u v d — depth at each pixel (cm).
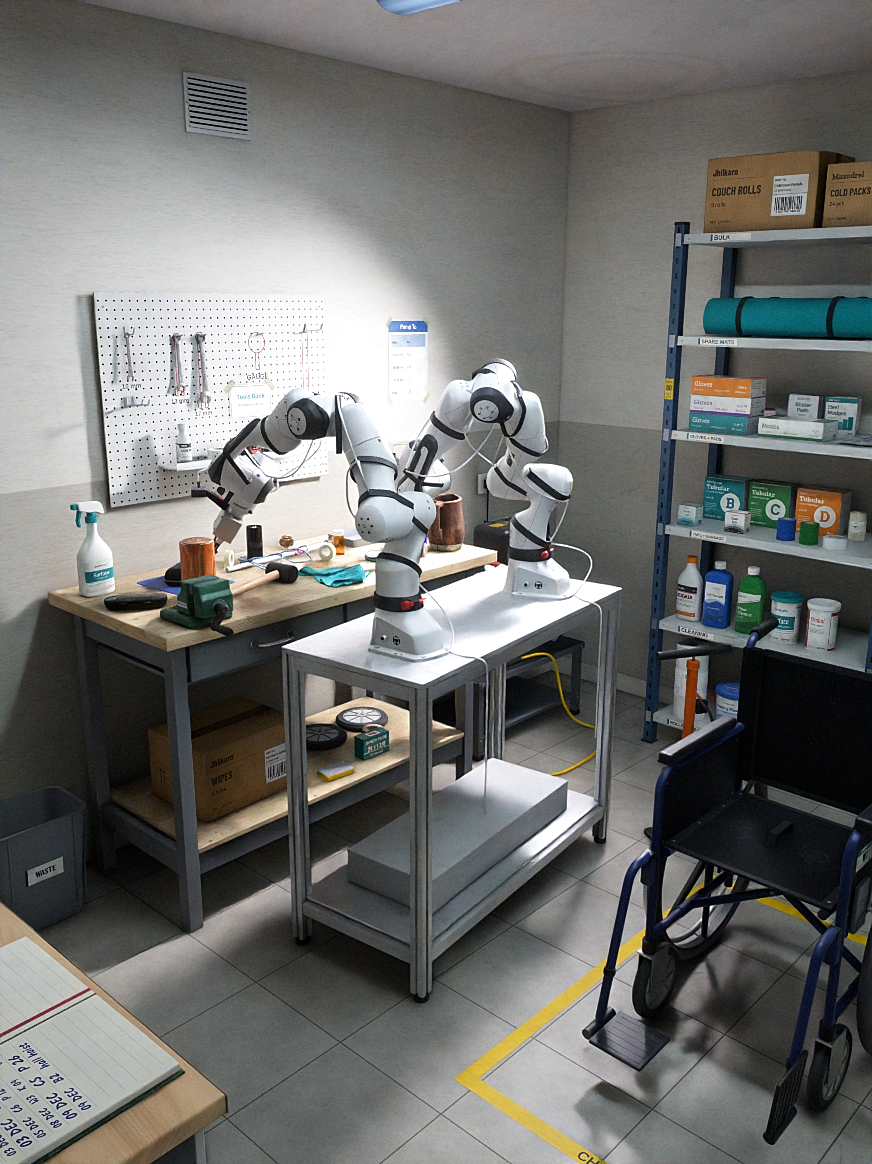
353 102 348.3
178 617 267.4
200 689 347.0
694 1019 255.2
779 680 256.4
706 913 279.6
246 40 314.2
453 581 344.0
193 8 281.7
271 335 338.7
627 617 462.2
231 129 315.1
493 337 423.0
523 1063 240.2
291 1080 234.7
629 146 416.8
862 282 365.2
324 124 341.3
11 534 288.9
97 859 321.6
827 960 212.1
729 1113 225.6
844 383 376.3
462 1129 221.0
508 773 331.5
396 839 290.5
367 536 246.5
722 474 404.8
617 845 336.9
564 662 490.9
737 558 419.4
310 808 316.2
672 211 409.5
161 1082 127.2
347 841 338.8
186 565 287.3
